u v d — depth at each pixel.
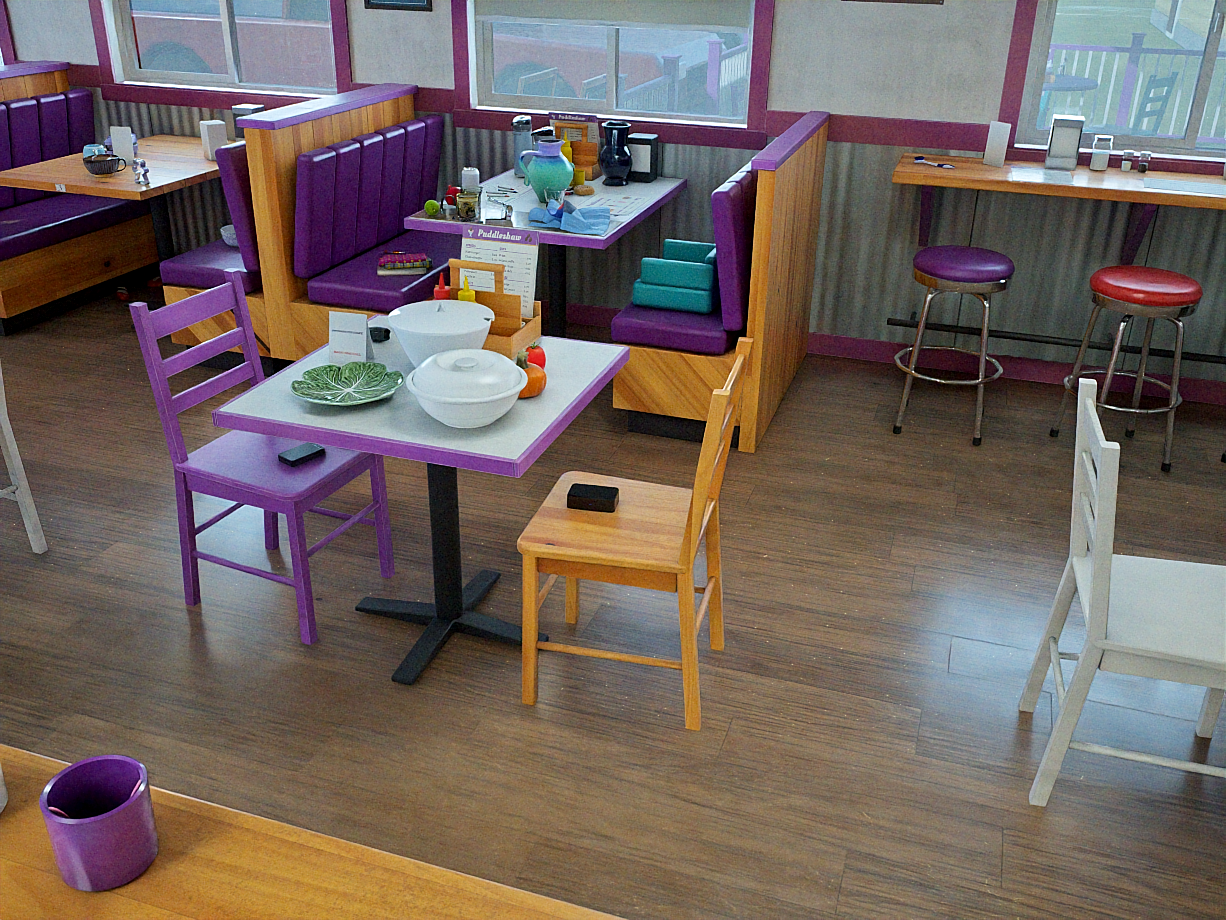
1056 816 2.476
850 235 4.874
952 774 2.593
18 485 3.323
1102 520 2.198
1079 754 2.664
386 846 2.360
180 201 5.926
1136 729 2.751
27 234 5.090
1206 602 2.434
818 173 4.640
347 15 5.213
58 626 3.066
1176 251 4.493
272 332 4.630
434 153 5.230
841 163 4.762
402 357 2.889
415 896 0.846
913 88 4.564
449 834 2.394
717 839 2.395
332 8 5.204
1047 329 4.771
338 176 4.478
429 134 5.124
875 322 5.000
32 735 2.658
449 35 5.096
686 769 2.592
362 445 2.454
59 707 2.754
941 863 2.345
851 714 2.784
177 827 0.906
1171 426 4.013
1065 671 2.962
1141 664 2.309
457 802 2.482
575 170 4.753
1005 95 4.450
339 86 5.351
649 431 4.277
